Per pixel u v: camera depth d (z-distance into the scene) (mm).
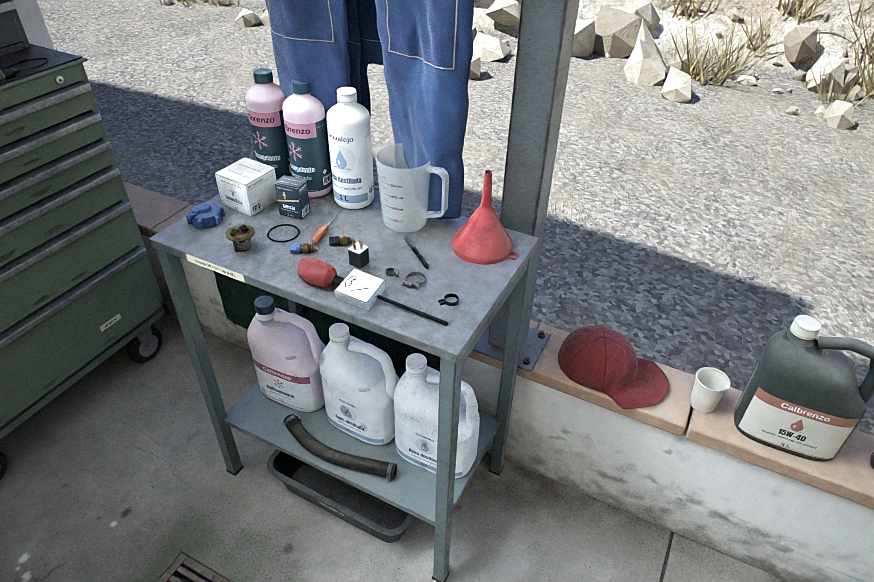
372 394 1428
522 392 1570
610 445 1530
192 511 1622
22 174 1557
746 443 1336
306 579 1490
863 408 1211
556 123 1182
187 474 1708
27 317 1551
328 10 1137
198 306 2076
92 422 1839
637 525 1617
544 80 1100
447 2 1007
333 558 1532
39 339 1594
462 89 1090
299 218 1288
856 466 1296
